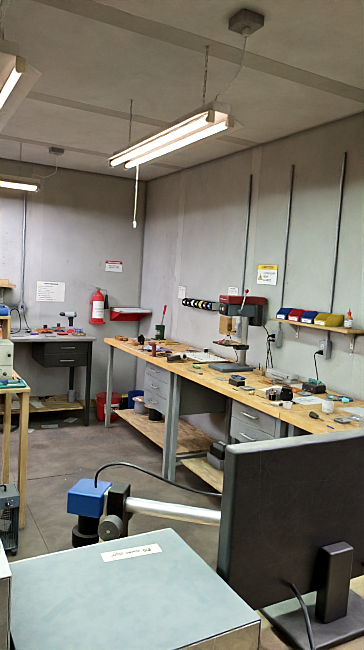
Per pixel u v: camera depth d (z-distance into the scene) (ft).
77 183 17.756
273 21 6.678
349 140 10.204
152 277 18.447
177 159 15.070
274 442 1.881
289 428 8.556
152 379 13.436
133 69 8.565
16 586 1.680
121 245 18.790
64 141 13.786
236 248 13.704
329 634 1.936
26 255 17.207
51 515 10.509
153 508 2.911
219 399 13.458
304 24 6.704
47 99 10.388
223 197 14.307
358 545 2.120
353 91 8.901
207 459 12.539
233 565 1.809
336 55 7.550
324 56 7.609
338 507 2.036
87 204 18.009
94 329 18.658
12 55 5.624
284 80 8.618
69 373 18.209
